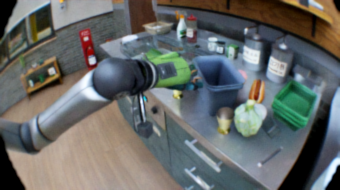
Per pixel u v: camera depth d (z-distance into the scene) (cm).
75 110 26.2
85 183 110.0
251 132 42.4
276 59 67.4
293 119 43.6
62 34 239.5
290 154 39.4
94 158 134.1
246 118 41.9
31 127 26.7
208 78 67.8
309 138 77.8
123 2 230.5
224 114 50.8
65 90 233.0
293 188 42.3
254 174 36.9
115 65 25.4
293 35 68.1
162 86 36.0
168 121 75.3
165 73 35.2
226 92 50.4
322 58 58.6
